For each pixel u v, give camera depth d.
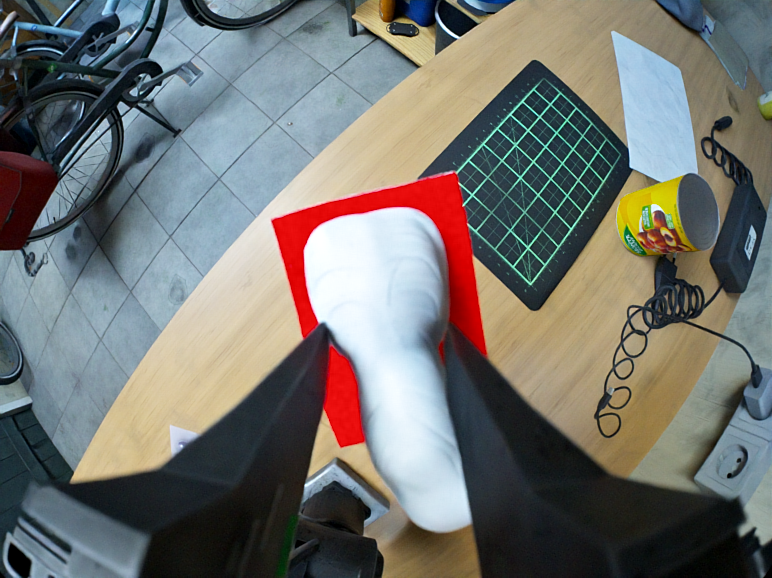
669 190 0.245
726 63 0.333
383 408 0.088
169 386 0.322
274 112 1.198
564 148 0.328
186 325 0.323
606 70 0.334
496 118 0.327
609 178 0.330
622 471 0.335
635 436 0.335
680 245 0.249
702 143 0.333
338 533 0.214
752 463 0.159
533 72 0.328
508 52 0.331
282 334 0.325
